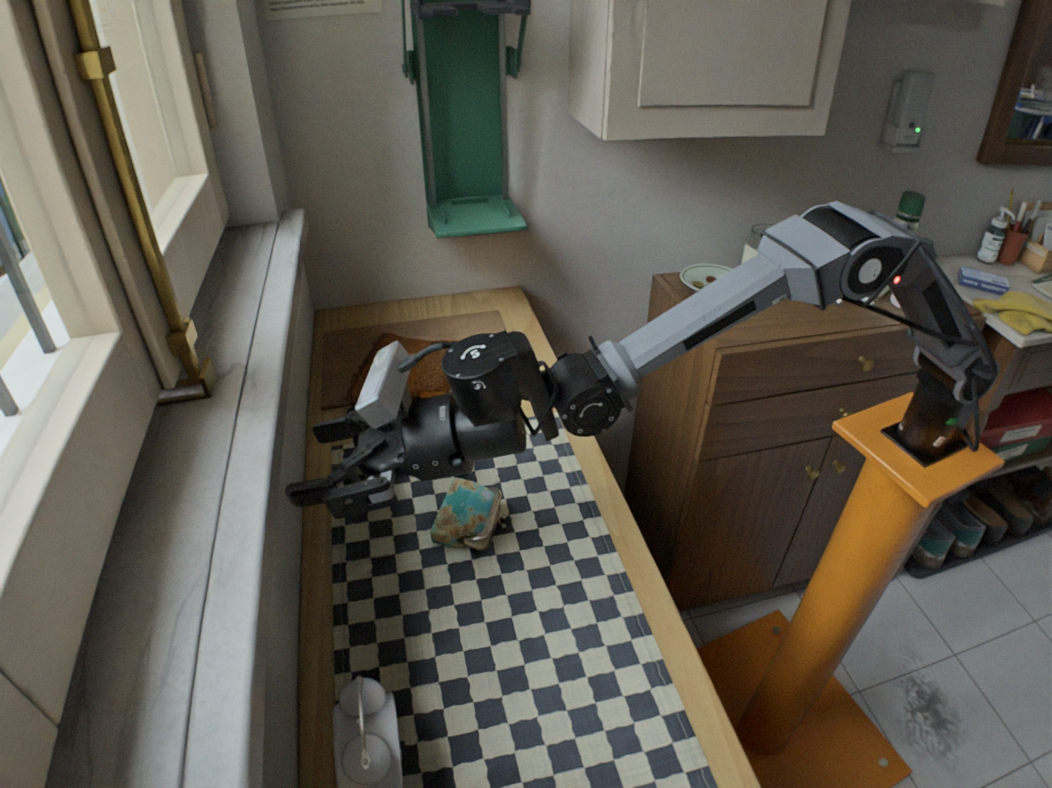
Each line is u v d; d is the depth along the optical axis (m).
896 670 1.407
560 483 0.775
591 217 1.139
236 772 0.291
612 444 1.502
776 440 1.174
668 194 1.147
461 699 0.556
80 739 0.297
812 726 1.299
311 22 0.845
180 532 0.415
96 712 0.310
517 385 0.525
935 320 0.610
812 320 1.095
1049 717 1.272
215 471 0.463
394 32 0.881
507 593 0.647
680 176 1.130
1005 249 1.346
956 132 1.202
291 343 0.638
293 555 0.656
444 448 0.542
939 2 1.022
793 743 1.271
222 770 0.292
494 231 0.952
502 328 1.055
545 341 1.032
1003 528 1.637
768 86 0.867
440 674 0.575
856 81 1.089
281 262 0.747
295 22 0.840
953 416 0.713
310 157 0.960
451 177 1.031
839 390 1.134
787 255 0.532
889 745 1.251
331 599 0.641
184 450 0.481
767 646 1.463
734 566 1.406
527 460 0.807
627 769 0.505
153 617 0.361
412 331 1.048
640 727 0.535
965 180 1.282
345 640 0.601
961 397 0.679
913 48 1.070
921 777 1.199
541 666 0.583
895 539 0.817
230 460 0.474
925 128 1.180
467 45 0.913
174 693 0.323
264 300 0.673
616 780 0.498
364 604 0.635
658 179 1.124
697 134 0.892
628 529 0.719
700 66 0.829
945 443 0.743
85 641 0.345
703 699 0.556
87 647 0.341
